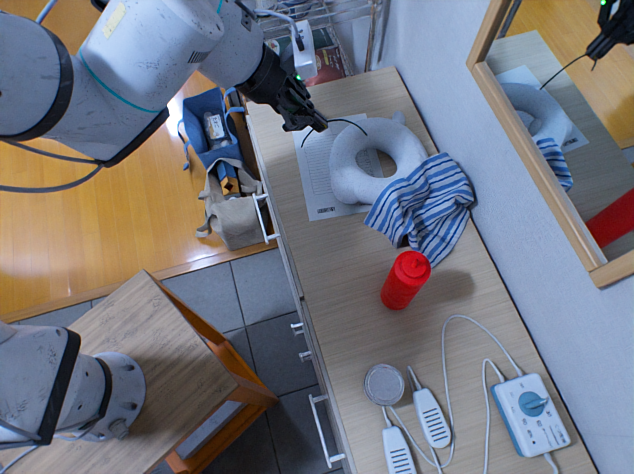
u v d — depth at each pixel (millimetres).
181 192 1946
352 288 769
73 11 2422
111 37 404
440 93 822
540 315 700
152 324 843
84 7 2433
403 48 928
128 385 758
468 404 689
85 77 416
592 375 614
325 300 761
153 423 772
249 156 2014
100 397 667
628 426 571
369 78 957
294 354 1654
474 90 705
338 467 1499
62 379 457
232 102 2053
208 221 1761
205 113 1989
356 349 727
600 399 611
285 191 849
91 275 1800
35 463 751
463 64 716
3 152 2056
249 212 1674
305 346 1665
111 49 408
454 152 833
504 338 728
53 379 447
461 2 672
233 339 1682
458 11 687
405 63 940
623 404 568
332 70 1135
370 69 1076
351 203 802
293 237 810
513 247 723
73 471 745
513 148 646
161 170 1995
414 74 911
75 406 606
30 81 344
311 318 749
